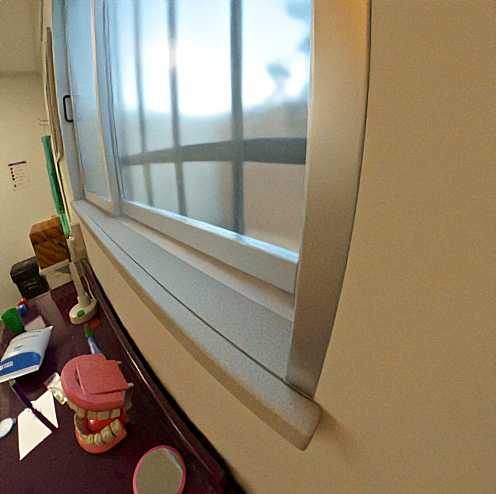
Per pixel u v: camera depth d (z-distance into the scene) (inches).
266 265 8.07
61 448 11.56
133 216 16.89
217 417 9.25
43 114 66.28
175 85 8.90
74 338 22.10
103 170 18.43
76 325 24.13
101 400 11.72
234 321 6.58
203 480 11.82
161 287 8.19
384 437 3.24
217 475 10.36
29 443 10.93
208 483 11.68
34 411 13.27
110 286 20.71
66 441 12.15
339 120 2.41
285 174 6.68
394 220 2.34
